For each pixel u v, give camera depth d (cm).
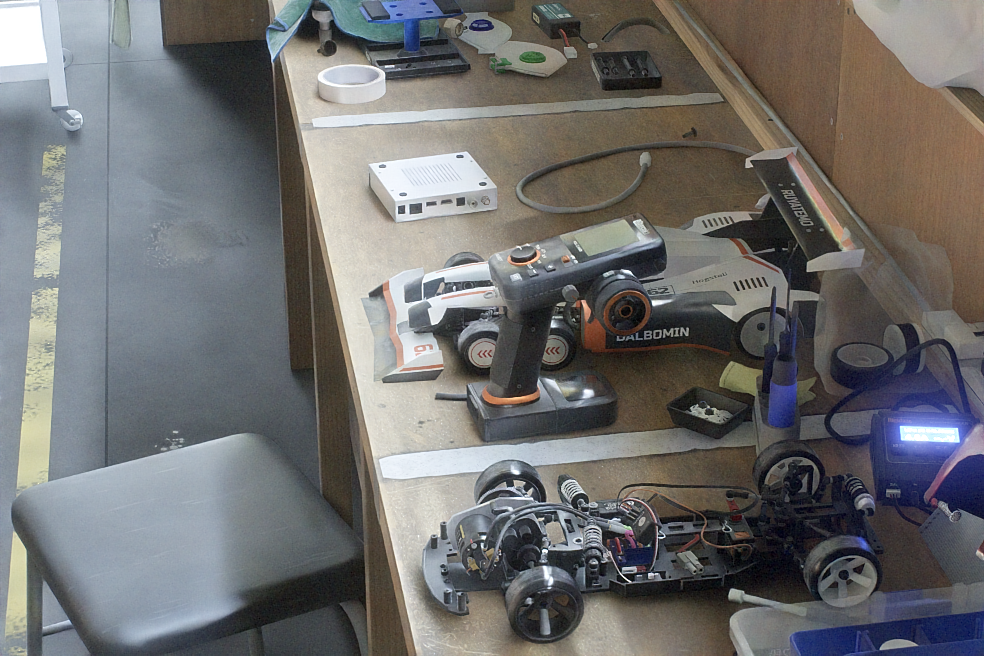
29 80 519.1
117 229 437.2
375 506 202.1
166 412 366.3
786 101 270.4
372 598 229.2
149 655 230.5
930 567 183.2
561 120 281.0
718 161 267.6
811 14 257.0
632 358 218.9
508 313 201.5
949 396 211.1
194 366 381.8
